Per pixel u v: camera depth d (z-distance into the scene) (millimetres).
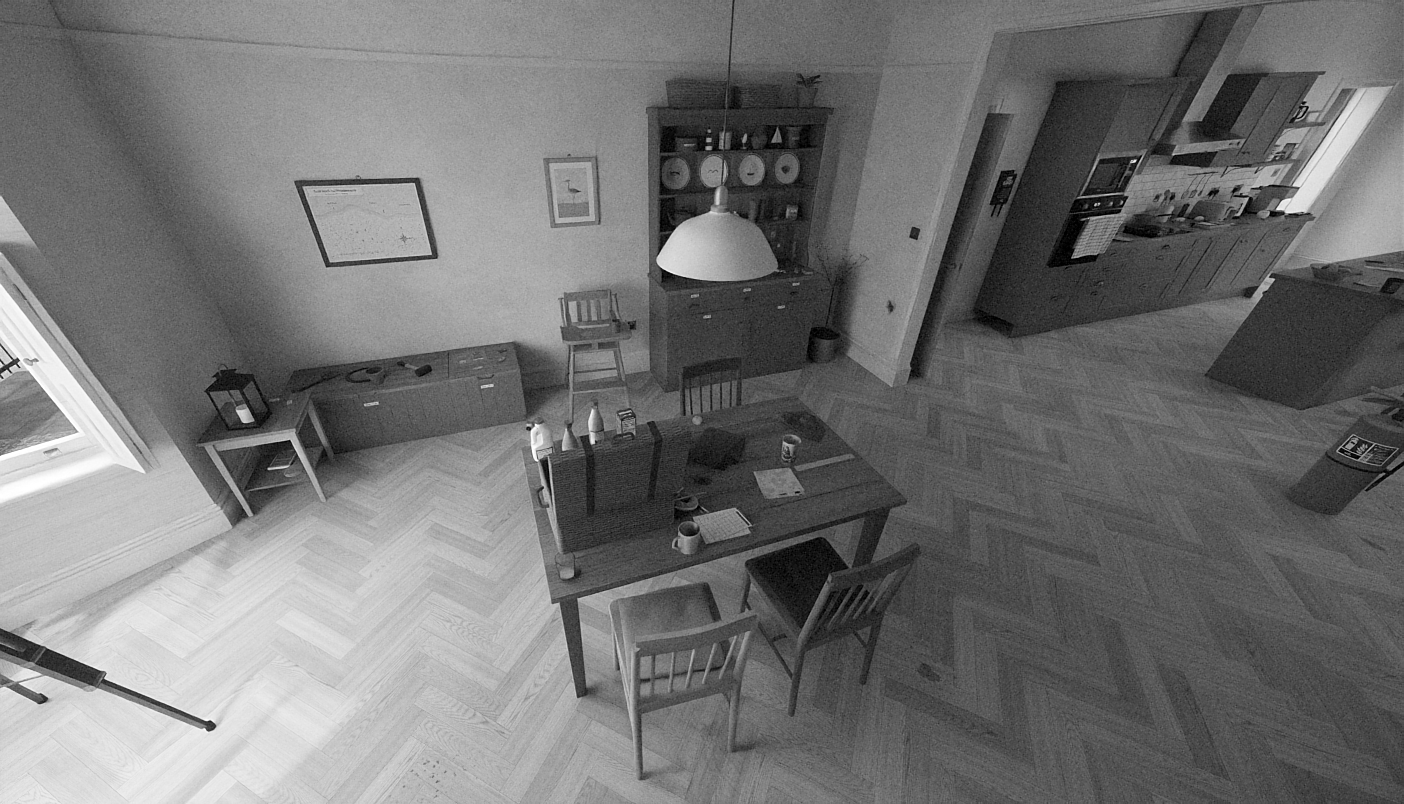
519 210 3616
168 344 2786
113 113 2763
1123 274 5298
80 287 2308
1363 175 6586
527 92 3277
